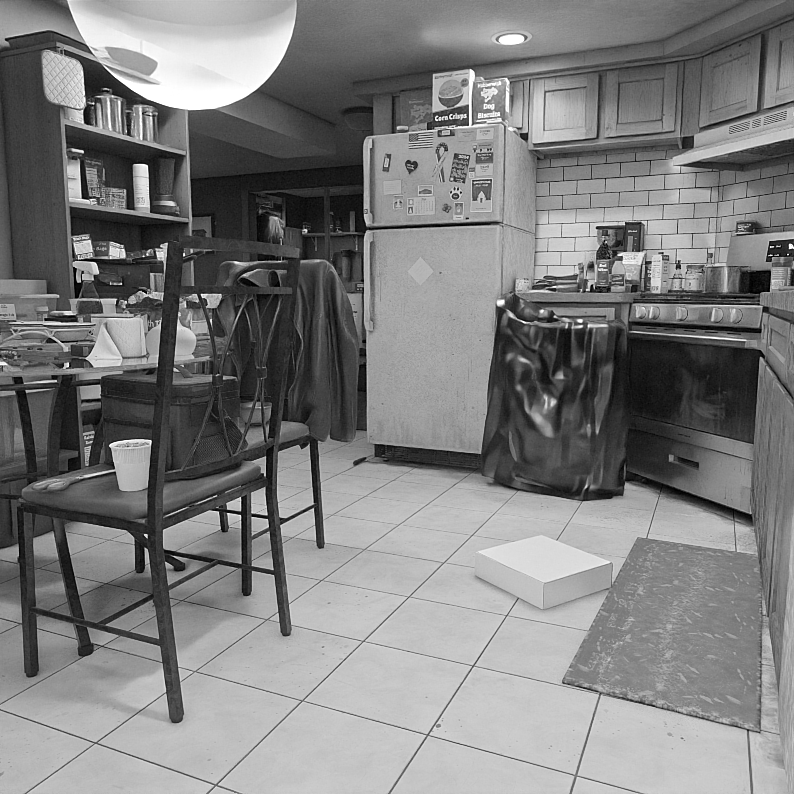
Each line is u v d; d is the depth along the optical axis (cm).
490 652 183.3
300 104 457.7
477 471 370.9
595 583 220.0
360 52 359.2
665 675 170.5
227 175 731.6
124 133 300.1
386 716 155.5
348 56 365.2
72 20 307.2
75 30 308.9
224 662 178.2
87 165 303.6
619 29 327.6
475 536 271.3
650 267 379.5
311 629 196.1
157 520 148.6
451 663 177.9
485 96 347.9
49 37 267.4
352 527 281.5
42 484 162.6
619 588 220.9
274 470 187.5
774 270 313.1
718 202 372.2
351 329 249.8
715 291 333.8
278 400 183.3
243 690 165.6
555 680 170.0
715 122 331.0
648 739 147.5
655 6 301.4
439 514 298.3
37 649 171.8
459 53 360.5
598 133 364.5
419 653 183.0
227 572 235.8
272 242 757.1
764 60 307.0
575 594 215.4
